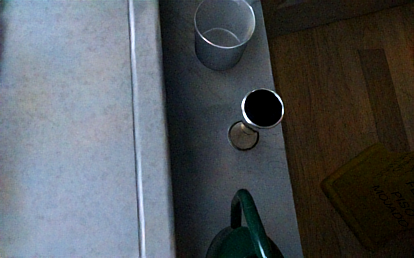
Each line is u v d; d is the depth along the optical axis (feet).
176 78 1.691
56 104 1.138
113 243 1.037
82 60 1.188
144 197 1.078
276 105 1.290
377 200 3.738
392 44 5.083
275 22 4.498
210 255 1.331
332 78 4.844
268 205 1.560
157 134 1.136
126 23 1.242
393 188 3.428
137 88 1.174
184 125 1.629
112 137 1.124
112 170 1.096
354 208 4.121
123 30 1.233
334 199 4.240
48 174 1.075
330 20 4.975
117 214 1.061
